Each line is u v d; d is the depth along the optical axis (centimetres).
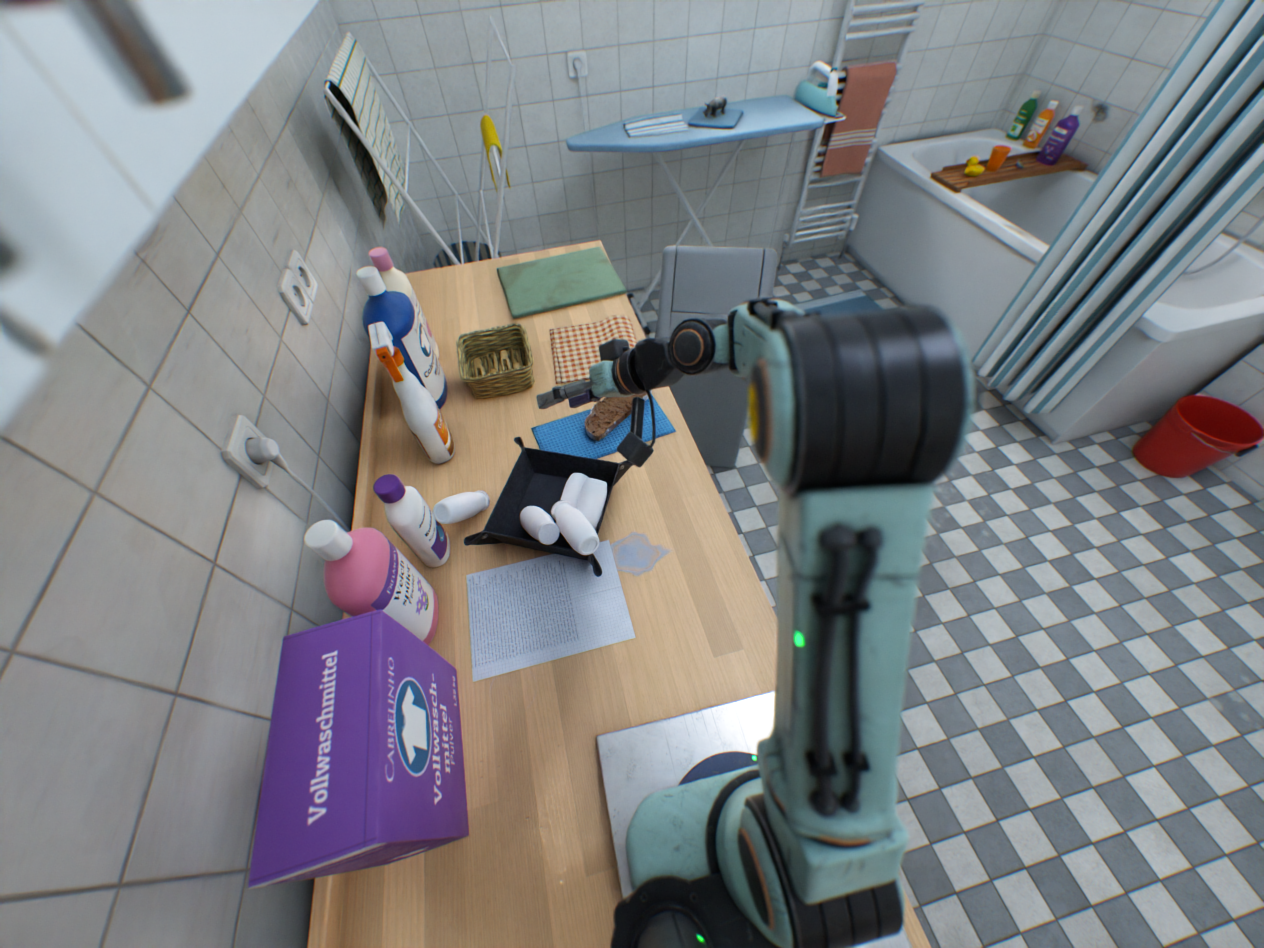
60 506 40.2
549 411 96.2
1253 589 157.6
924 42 217.7
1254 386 171.6
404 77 183.0
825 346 15.4
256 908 50.3
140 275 54.4
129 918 38.2
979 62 230.2
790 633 20.6
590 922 50.1
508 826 55.4
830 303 262.7
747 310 34.0
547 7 177.7
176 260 60.7
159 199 14.8
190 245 64.0
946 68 228.6
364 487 82.8
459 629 69.8
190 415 57.0
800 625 19.1
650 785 56.0
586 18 182.7
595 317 114.7
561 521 70.3
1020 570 165.2
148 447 50.1
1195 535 170.1
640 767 57.1
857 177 250.6
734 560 74.5
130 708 42.1
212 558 55.3
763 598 70.6
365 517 79.9
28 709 34.8
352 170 144.8
